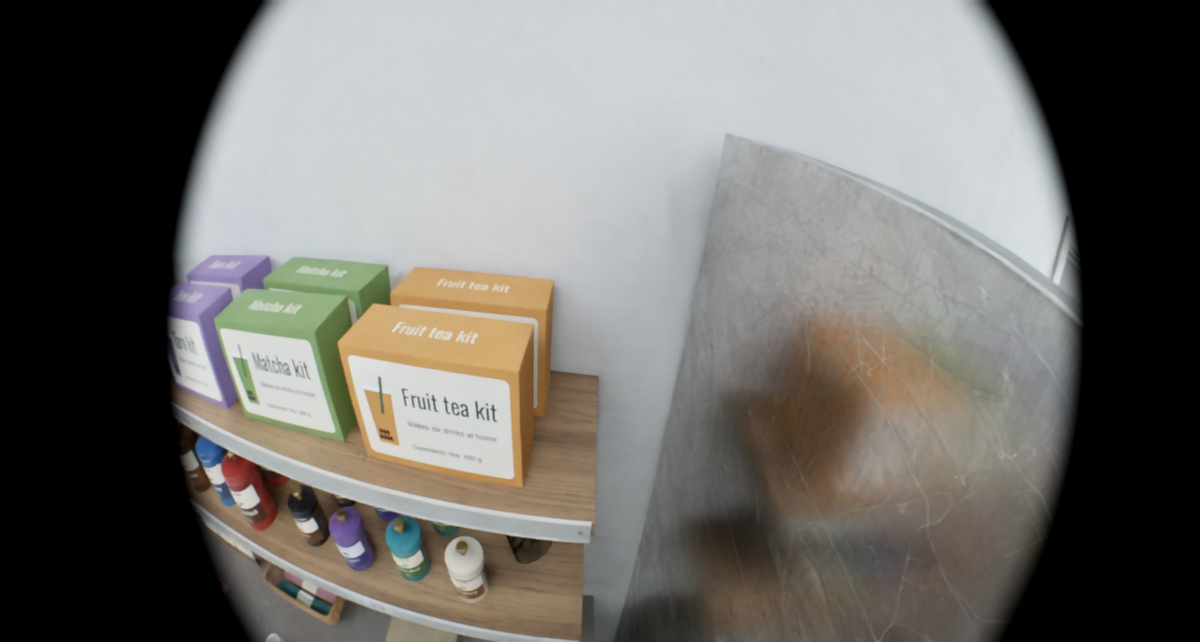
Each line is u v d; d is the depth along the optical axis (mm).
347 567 555
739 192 387
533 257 547
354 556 539
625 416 681
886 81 439
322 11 349
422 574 589
